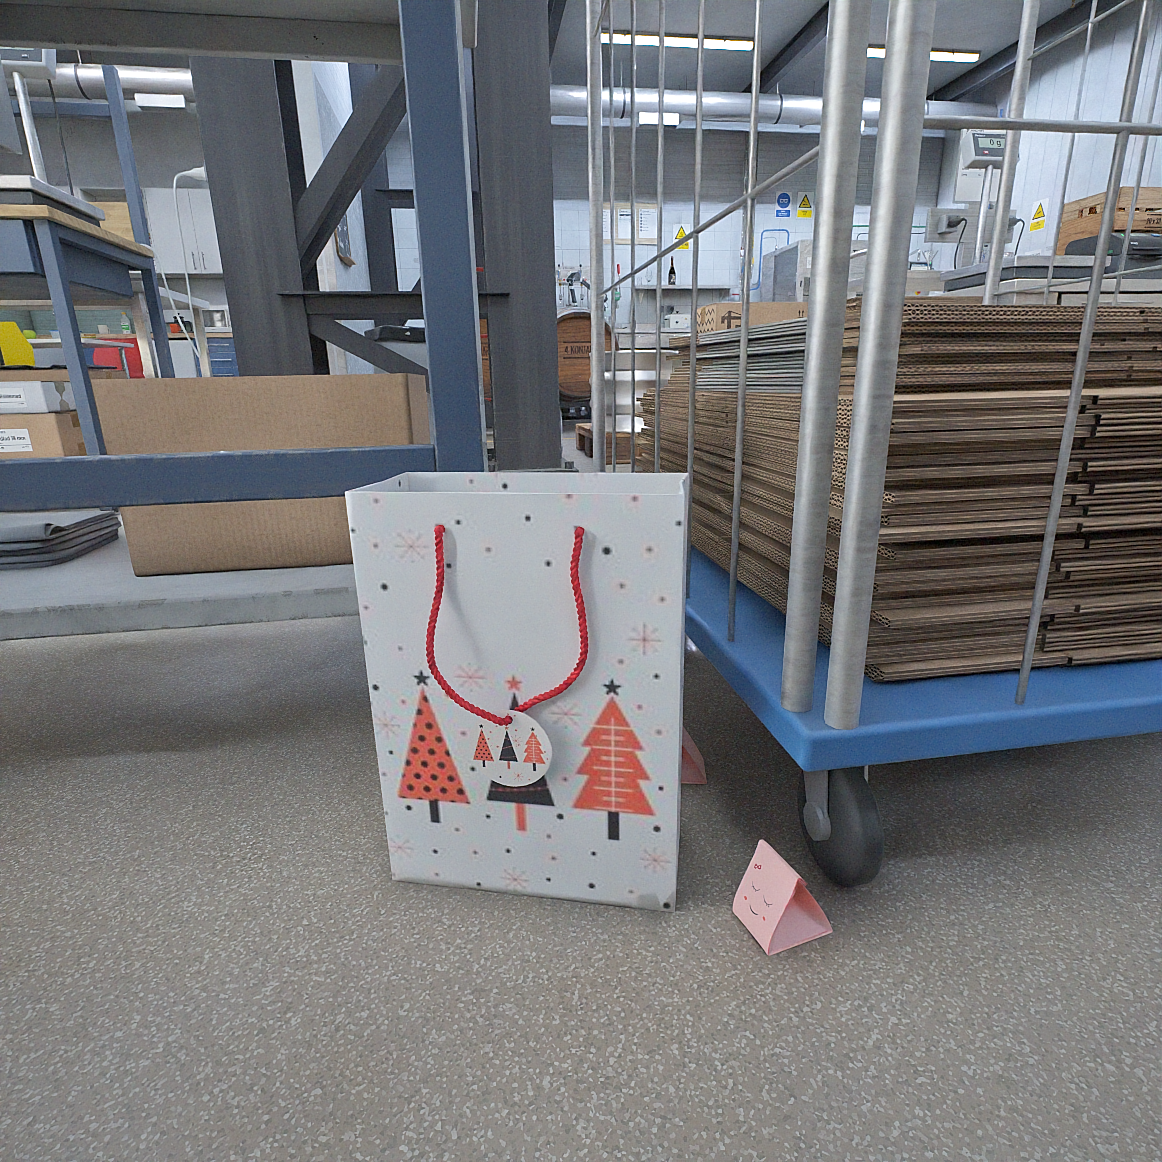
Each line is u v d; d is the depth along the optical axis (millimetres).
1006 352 593
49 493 527
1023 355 583
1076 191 6317
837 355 395
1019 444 493
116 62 6379
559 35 6056
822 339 391
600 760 487
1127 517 479
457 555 460
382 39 907
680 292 7980
